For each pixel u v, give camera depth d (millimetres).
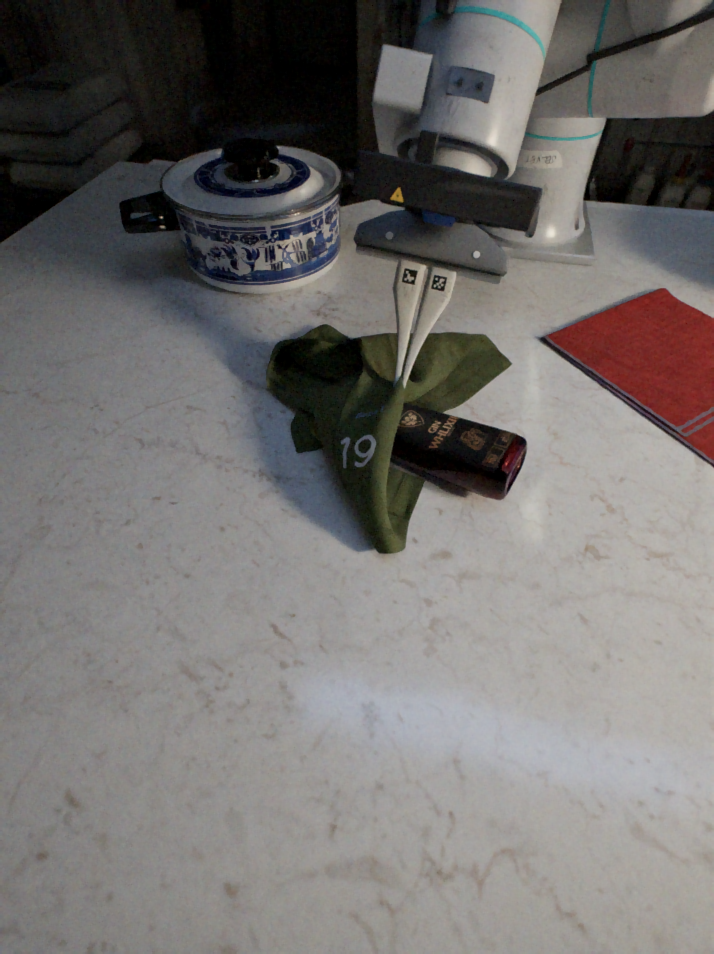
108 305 602
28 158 2439
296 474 437
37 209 2675
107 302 606
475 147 361
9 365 528
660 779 292
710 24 347
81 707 314
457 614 355
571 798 286
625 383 511
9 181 2648
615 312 591
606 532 401
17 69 2622
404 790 287
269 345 555
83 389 505
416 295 410
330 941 248
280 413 486
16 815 279
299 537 395
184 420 478
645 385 510
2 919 253
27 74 2666
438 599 362
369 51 2416
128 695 319
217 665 331
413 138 379
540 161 617
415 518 408
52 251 684
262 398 499
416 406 442
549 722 311
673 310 597
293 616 353
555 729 308
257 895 258
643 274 659
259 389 508
